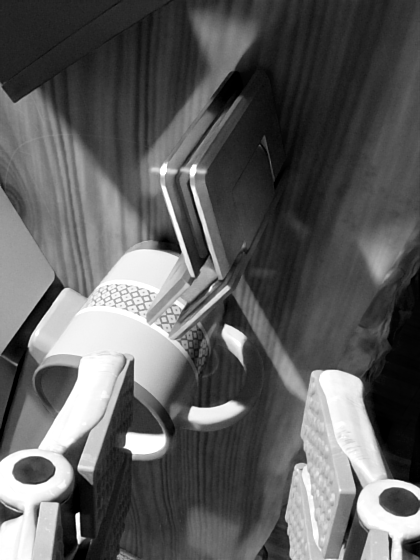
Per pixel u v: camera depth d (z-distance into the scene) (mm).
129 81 348
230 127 278
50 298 522
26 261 470
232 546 738
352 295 394
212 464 611
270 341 453
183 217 280
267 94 310
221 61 319
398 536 117
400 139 310
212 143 267
